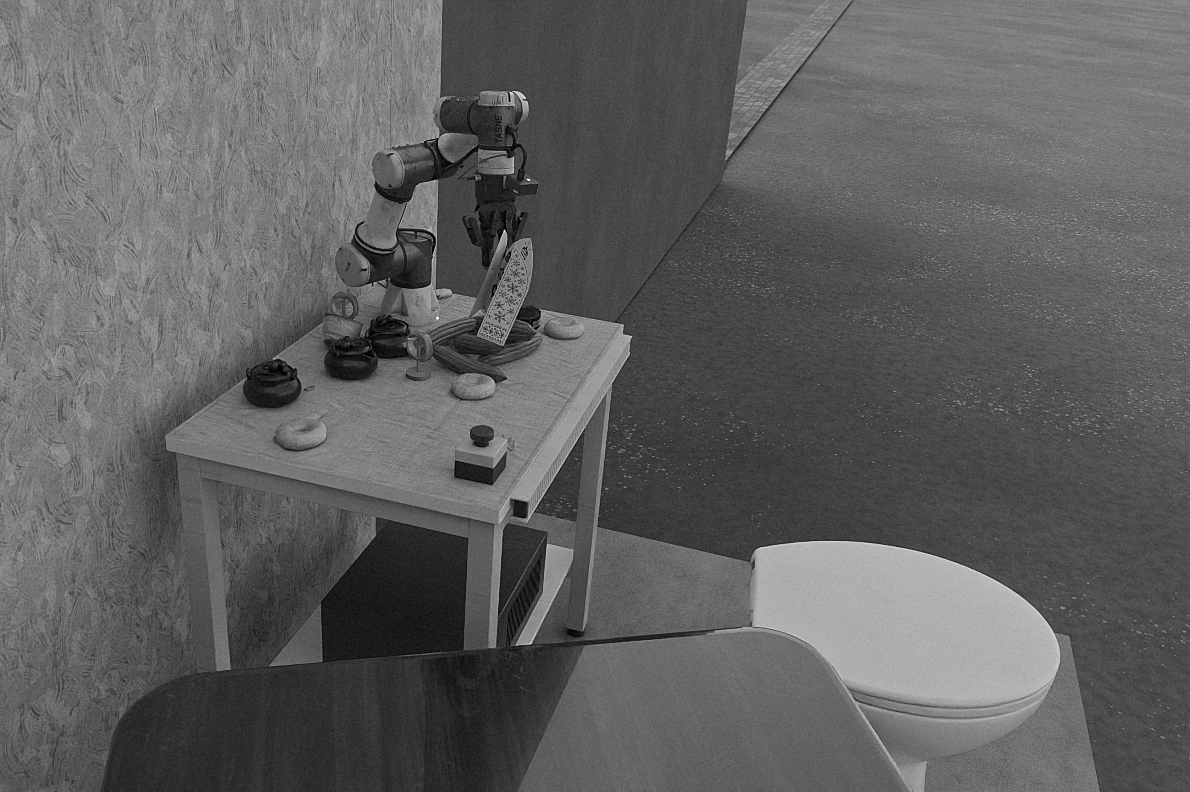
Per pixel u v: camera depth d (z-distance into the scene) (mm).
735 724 1489
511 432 1922
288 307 2277
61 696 1799
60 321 1620
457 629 2118
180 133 1810
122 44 1632
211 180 1921
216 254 1981
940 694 1845
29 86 1472
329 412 1931
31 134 1492
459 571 2292
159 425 1915
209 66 1850
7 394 1545
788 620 2002
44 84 1497
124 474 1845
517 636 2360
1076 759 2521
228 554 2238
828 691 1568
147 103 1714
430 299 2327
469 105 1863
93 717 1897
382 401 1988
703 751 1438
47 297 1584
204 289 1966
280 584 2494
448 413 1967
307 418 1856
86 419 1722
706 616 2893
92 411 1732
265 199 2106
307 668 1522
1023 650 1971
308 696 1467
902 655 1929
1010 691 1866
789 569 2153
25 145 1485
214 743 1376
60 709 1803
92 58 1577
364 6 2338
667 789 1372
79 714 1856
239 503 2240
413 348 2090
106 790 1301
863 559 2202
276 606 2497
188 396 1984
